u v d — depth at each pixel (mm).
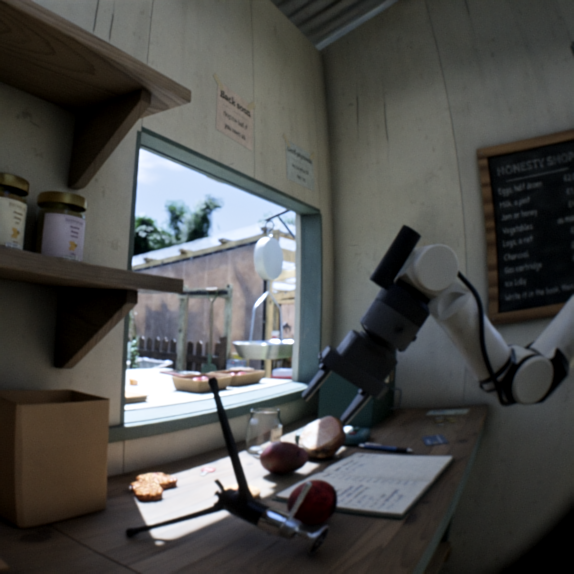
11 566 331
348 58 1729
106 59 639
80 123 799
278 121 1401
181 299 4971
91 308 661
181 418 860
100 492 547
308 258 1510
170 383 1359
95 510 531
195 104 1094
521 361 518
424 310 589
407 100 1530
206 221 24072
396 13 1631
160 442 818
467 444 728
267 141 1326
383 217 1486
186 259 5775
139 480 674
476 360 558
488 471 964
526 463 888
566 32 1152
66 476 512
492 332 563
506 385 512
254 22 1404
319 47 1896
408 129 1503
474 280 1221
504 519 845
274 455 723
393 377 1207
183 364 4612
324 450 794
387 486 572
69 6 844
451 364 1186
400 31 1605
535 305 1050
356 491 576
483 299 1183
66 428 534
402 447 814
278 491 641
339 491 588
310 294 1468
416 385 1237
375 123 1592
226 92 1204
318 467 758
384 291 629
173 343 4988
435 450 743
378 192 1521
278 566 375
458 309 583
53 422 521
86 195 807
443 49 1474
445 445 761
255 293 5036
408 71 1550
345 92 1703
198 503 596
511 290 1118
